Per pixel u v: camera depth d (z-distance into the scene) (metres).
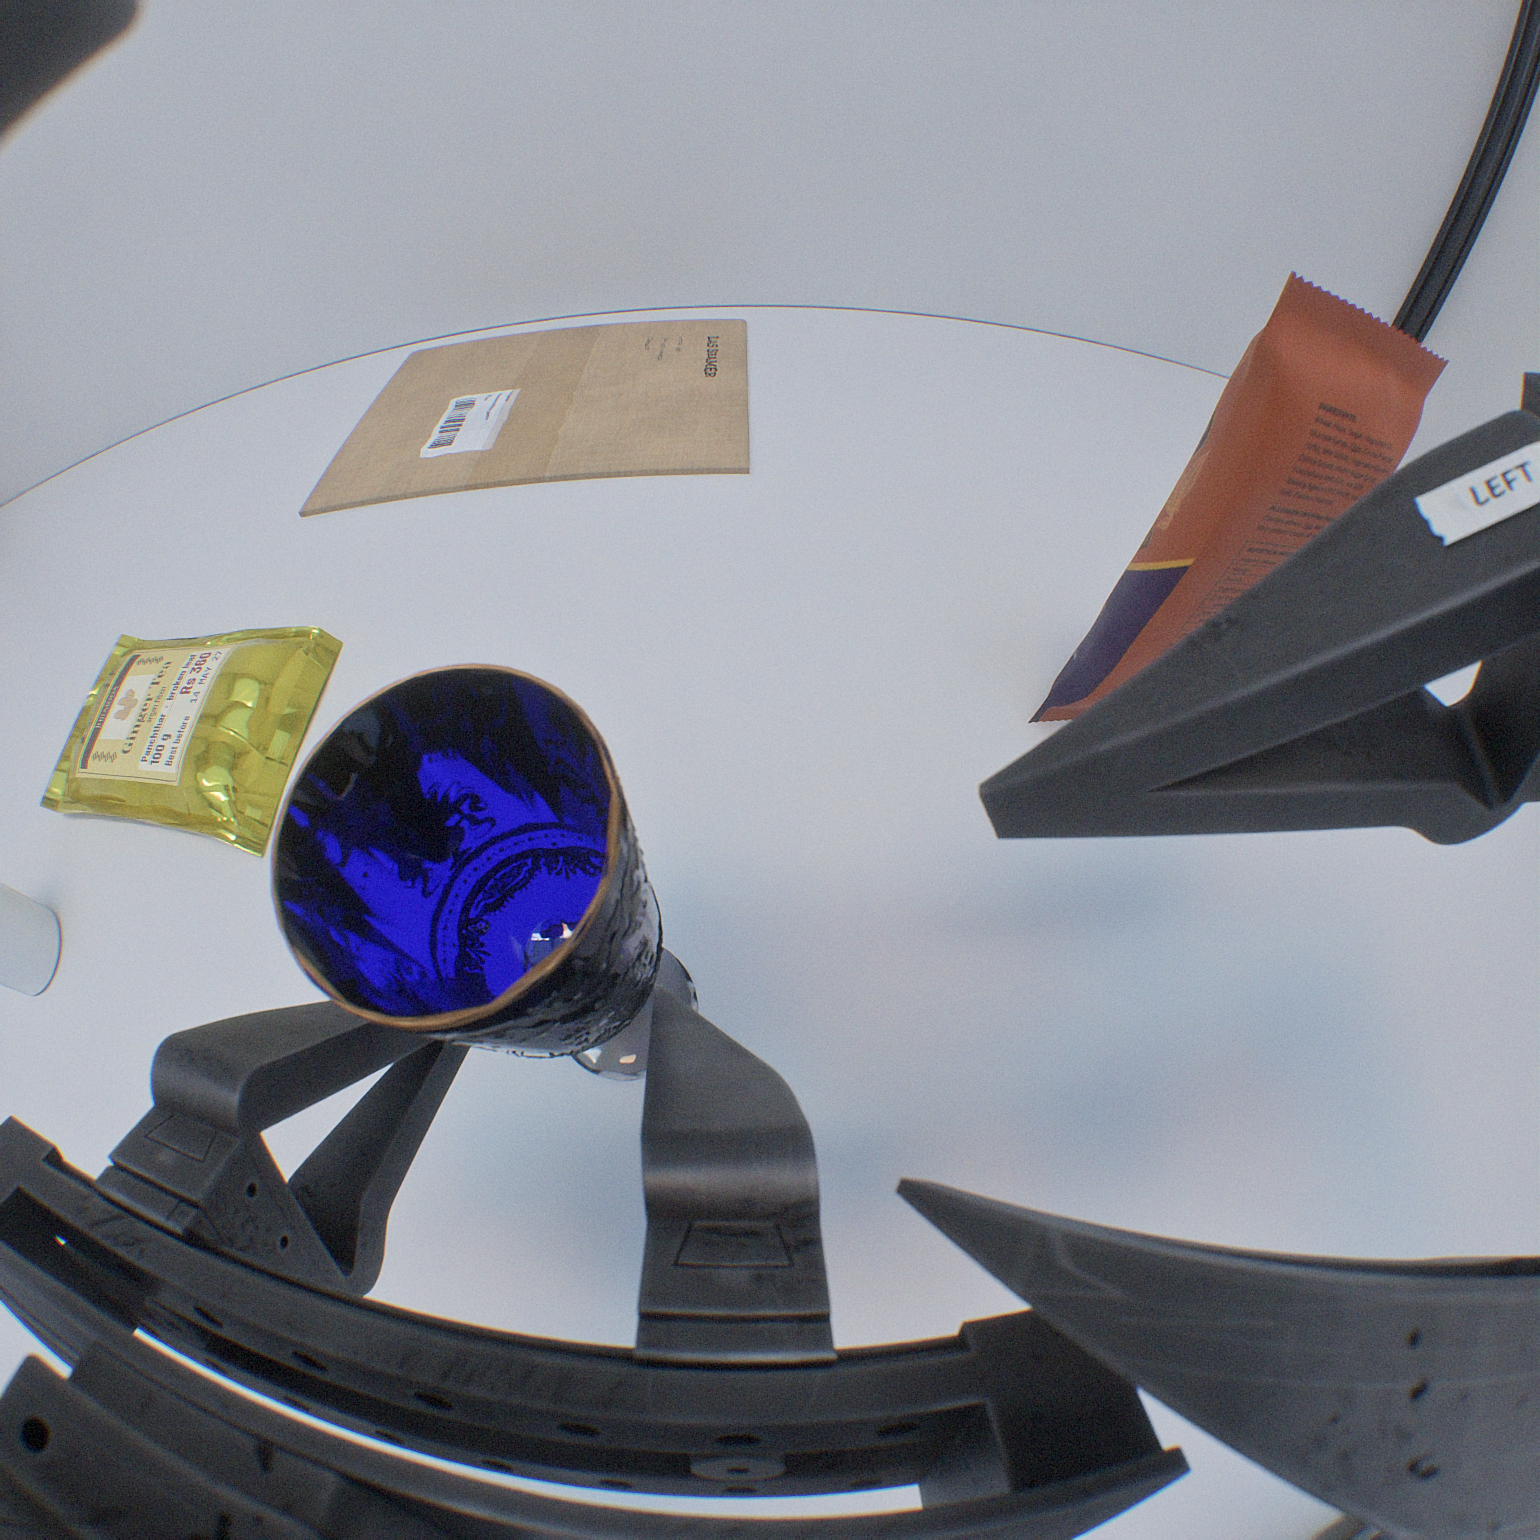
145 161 0.186
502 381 0.380
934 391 0.395
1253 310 0.423
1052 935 0.217
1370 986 0.205
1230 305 0.424
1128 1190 0.171
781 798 0.239
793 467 0.338
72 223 0.188
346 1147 0.088
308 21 0.158
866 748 0.251
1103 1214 0.168
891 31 0.250
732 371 0.386
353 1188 0.081
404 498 0.319
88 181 0.167
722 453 0.335
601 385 0.374
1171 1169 0.174
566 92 0.275
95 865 0.199
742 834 0.231
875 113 0.311
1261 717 0.050
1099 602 0.301
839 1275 0.160
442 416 0.358
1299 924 0.220
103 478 0.367
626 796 0.236
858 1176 0.176
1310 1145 0.173
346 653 0.264
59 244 0.195
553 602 0.281
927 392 0.393
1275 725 0.051
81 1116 0.143
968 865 0.229
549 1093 0.183
